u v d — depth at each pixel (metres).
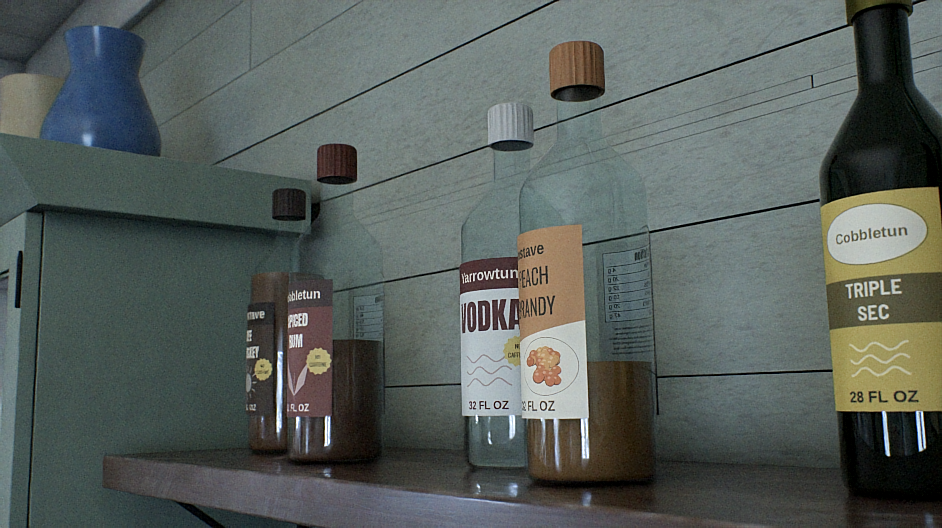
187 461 0.825
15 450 0.933
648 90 0.781
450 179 0.982
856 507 0.411
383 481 0.588
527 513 0.466
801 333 0.653
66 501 0.956
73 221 0.996
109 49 1.266
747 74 0.706
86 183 0.980
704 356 0.715
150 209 1.022
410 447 0.999
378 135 1.098
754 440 0.676
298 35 1.274
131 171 1.014
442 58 1.011
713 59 0.732
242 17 1.419
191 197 1.055
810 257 0.653
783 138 0.677
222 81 1.457
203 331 1.076
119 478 0.912
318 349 0.765
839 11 0.651
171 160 1.045
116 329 1.011
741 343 0.690
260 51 1.362
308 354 0.768
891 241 0.448
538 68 0.889
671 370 0.738
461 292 0.698
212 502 0.746
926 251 0.442
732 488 0.503
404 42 1.070
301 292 0.779
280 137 1.291
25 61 2.360
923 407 0.433
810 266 0.652
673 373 0.736
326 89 1.201
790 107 0.675
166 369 1.042
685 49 0.754
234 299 1.106
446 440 0.952
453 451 0.900
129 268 1.029
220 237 1.105
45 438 0.950
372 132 1.108
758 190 0.690
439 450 0.921
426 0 1.043
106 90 1.243
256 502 0.688
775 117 0.684
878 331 0.447
